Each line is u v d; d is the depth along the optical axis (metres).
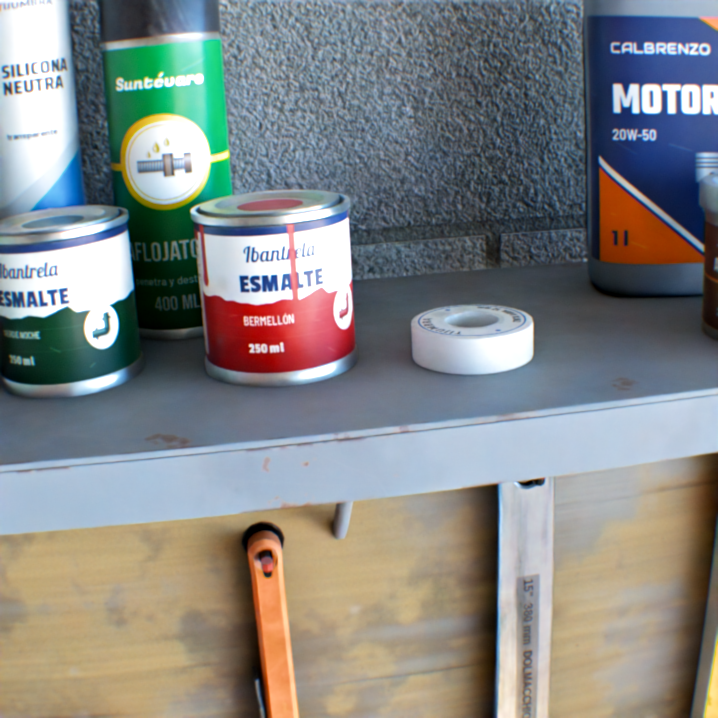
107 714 0.665
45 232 0.422
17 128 0.486
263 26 0.566
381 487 0.396
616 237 0.535
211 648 0.660
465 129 0.602
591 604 0.695
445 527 0.658
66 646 0.644
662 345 0.464
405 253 0.619
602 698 0.725
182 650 0.657
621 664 0.717
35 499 0.376
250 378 0.440
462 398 0.413
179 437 0.389
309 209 0.426
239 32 0.565
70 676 0.651
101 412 0.420
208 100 0.493
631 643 0.713
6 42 0.473
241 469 0.385
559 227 0.632
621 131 0.516
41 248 0.420
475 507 0.657
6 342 0.440
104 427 0.403
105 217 0.440
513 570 0.652
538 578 0.657
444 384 0.431
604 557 0.685
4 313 0.435
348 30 0.574
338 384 0.438
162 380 0.456
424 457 0.394
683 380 0.417
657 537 0.687
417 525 0.654
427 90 0.591
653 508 0.679
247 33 0.566
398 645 0.680
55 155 0.497
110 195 0.582
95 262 0.433
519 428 0.397
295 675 0.676
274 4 0.563
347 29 0.574
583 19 0.532
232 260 0.426
